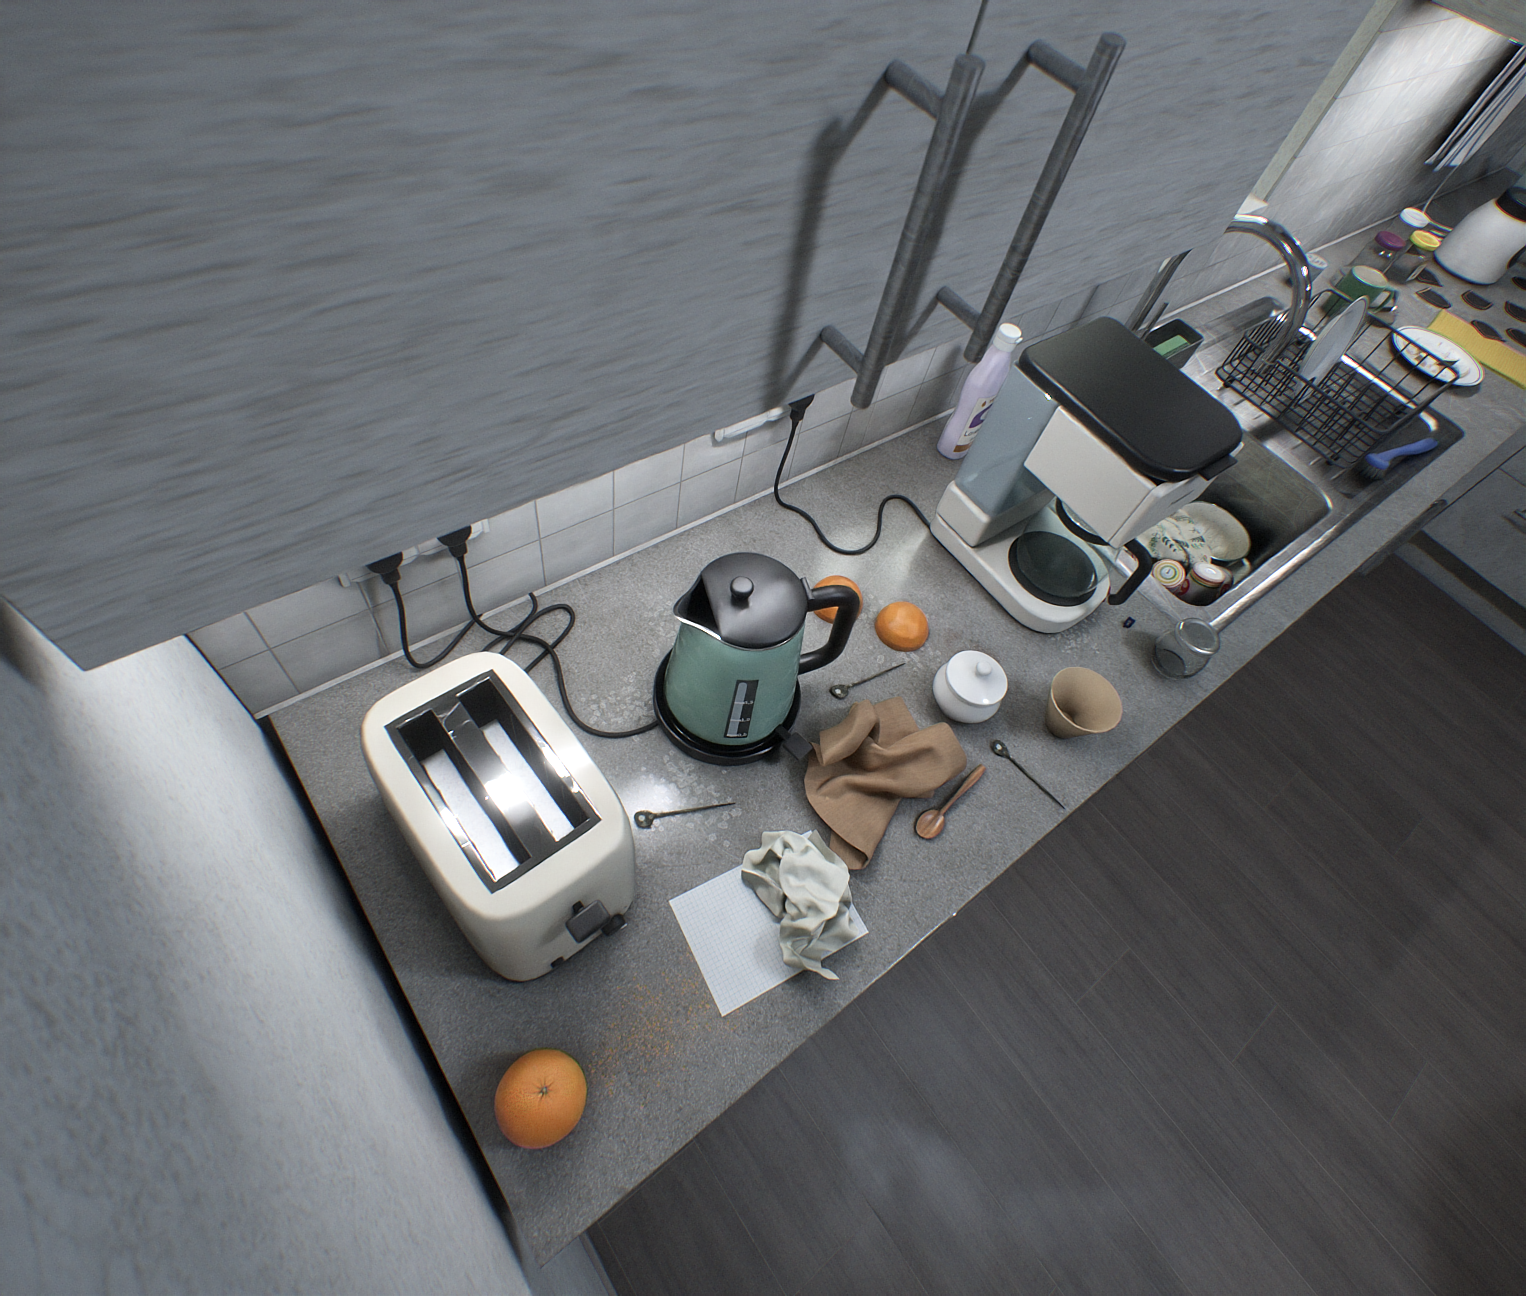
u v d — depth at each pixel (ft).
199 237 0.744
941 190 1.125
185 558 0.984
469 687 2.377
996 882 6.123
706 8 0.878
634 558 3.533
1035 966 5.818
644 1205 4.643
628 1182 2.293
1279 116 1.918
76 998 0.758
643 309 1.141
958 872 2.989
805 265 1.281
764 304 1.290
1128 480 2.904
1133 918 6.157
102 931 0.881
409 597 2.880
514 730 2.458
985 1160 5.076
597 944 2.630
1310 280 3.600
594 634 3.282
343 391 0.949
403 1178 1.538
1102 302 4.666
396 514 1.140
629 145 0.941
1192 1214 5.113
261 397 0.893
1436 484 4.927
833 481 4.020
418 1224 1.469
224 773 1.914
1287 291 5.972
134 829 1.141
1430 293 6.356
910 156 1.245
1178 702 3.623
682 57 0.902
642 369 1.228
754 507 3.828
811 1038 5.291
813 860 2.736
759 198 1.121
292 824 2.469
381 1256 1.189
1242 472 4.978
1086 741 3.417
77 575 0.914
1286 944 6.260
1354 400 4.944
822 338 1.438
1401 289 6.321
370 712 2.286
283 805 2.495
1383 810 7.139
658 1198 4.673
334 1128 1.295
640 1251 4.524
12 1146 0.572
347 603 2.712
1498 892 6.872
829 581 3.522
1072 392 2.951
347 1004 1.873
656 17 0.852
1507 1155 5.662
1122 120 1.527
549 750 2.312
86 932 0.845
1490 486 8.037
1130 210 1.809
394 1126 1.687
